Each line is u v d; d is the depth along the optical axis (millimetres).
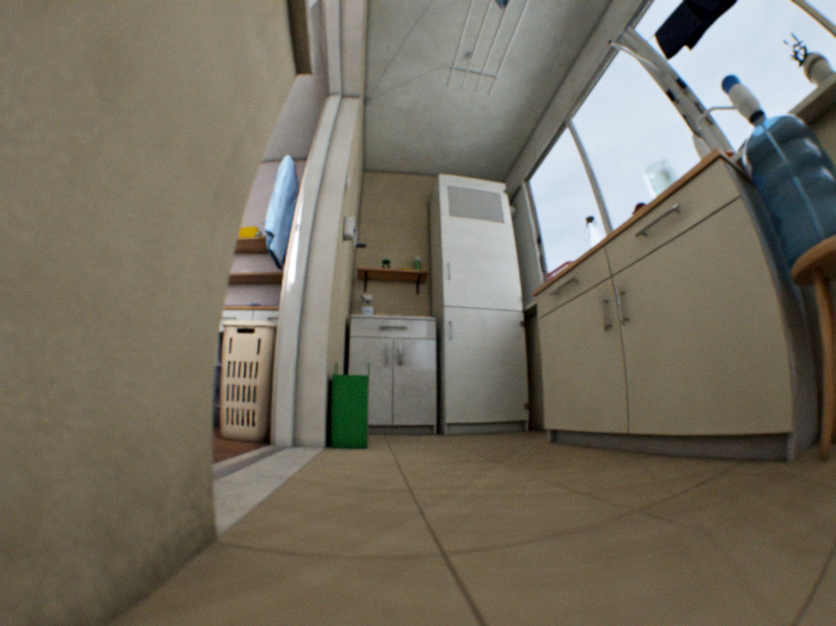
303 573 262
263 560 275
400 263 2728
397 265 2720
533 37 1325
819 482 164
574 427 1175
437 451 1284
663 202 681
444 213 2376
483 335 2205
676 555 211
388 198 2858
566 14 1070
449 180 2461
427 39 1446
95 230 130
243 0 184
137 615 114
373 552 332
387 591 242
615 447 977
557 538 340
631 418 853
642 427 797
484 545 348
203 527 274
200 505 278
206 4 134
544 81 1698
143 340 203
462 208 2416
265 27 268
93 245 131
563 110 1723
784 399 331
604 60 1154
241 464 759
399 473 833
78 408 124
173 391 251
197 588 185
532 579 247
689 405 621
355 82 1598
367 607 212
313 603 209
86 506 114
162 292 228
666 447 733
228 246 360
